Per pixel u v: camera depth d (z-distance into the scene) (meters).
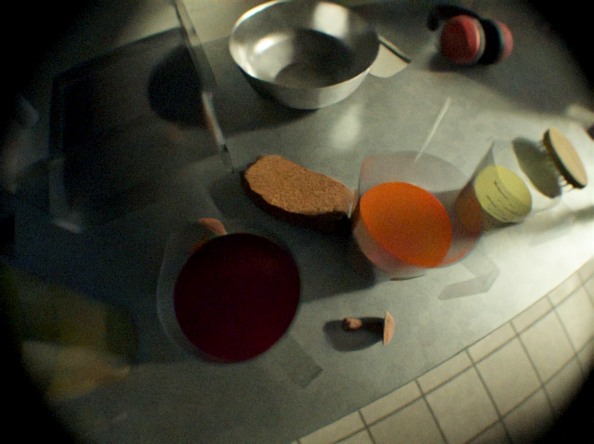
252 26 0.420
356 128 0.427
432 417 0.622
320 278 0.342
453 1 0.575
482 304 0.334
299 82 0.456
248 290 0.227
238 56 0.402
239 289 0.227
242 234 0.244
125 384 0.292
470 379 0.654
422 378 0.656
